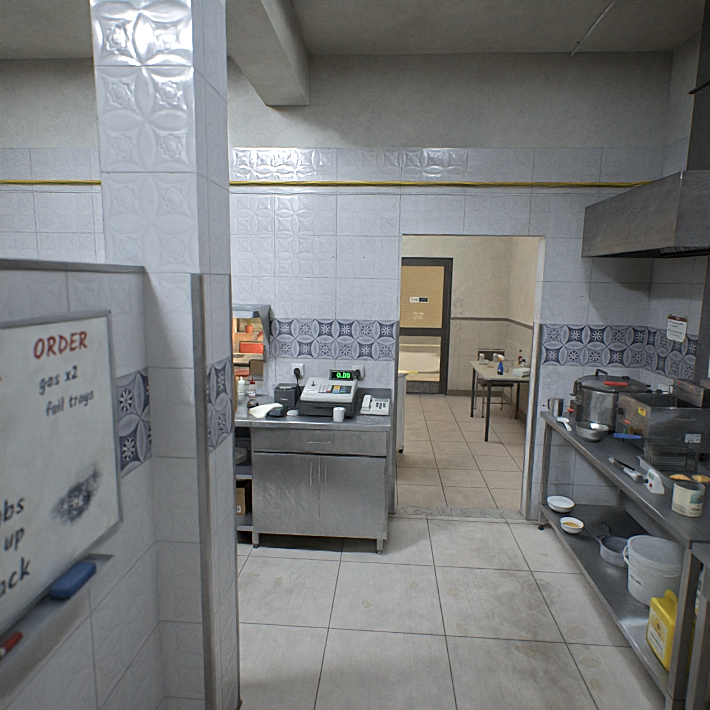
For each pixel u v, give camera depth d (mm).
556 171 3259
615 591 2492
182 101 1408
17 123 3449
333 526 3079
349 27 2885
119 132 1432
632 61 3132
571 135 3220
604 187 3254
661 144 3192
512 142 3251
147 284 1494
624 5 2609
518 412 6535
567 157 3242
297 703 2030
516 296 6793
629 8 2637
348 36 2992
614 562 2721
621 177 3238
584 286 3357
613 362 3420
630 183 3202
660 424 2458
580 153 3233
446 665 2245
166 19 1378
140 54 1396
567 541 2967
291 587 2793
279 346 3561
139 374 1484
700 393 2474
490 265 7209
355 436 2982
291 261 3464
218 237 1634
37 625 1001
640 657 2084
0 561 947
